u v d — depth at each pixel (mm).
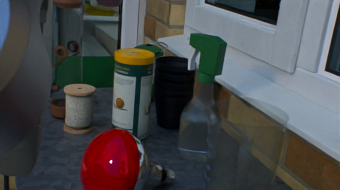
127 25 1649
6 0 102
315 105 801
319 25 794
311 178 753
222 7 1152
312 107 794
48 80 131
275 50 892
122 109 891
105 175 634
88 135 936
